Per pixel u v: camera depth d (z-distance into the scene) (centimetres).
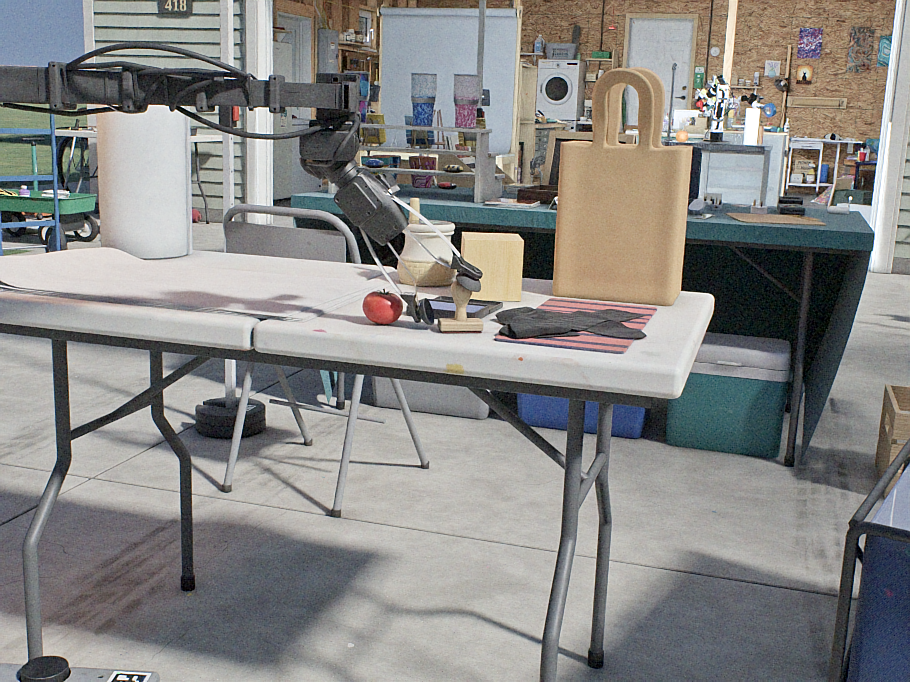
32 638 180.1
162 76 130.5
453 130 345.4
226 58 315.0
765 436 331.3
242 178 884.5
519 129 1081.5
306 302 162.4
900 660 145.6
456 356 141.6
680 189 170.4
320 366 152.7
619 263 175.6
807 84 1477.4
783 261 381.7
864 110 1462.1
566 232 177.2
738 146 816.9
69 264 183.3
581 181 175.0
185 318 153.3
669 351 141.8
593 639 202.5
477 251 171.8
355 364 151.0
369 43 1469.4
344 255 259.7
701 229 314.0
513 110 1007.0
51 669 163.1
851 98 1464.1
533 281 195.0
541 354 138.5
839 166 1485.9
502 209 331.0
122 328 156.6
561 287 179.2
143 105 132.0
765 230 308.6
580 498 162.7
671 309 172.3
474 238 172.7
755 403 330.0
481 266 172.4
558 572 155.8
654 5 1517.3
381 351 144.7
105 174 200.9
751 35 1486.5
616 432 347.6
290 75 1085.4
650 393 134.8
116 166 199.1
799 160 1482.9
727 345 334.5
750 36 1487.2
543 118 1145.9
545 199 352.8
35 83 131.6
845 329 316.3
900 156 728.1
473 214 334.1
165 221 203.2
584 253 177.1
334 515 272.0
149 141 198.5
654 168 171.0
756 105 1094.7
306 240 262.2
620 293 176.5
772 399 328.2
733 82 1492.0
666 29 1529.4
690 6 1503.1
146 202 200.6
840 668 148.6
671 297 174.2
